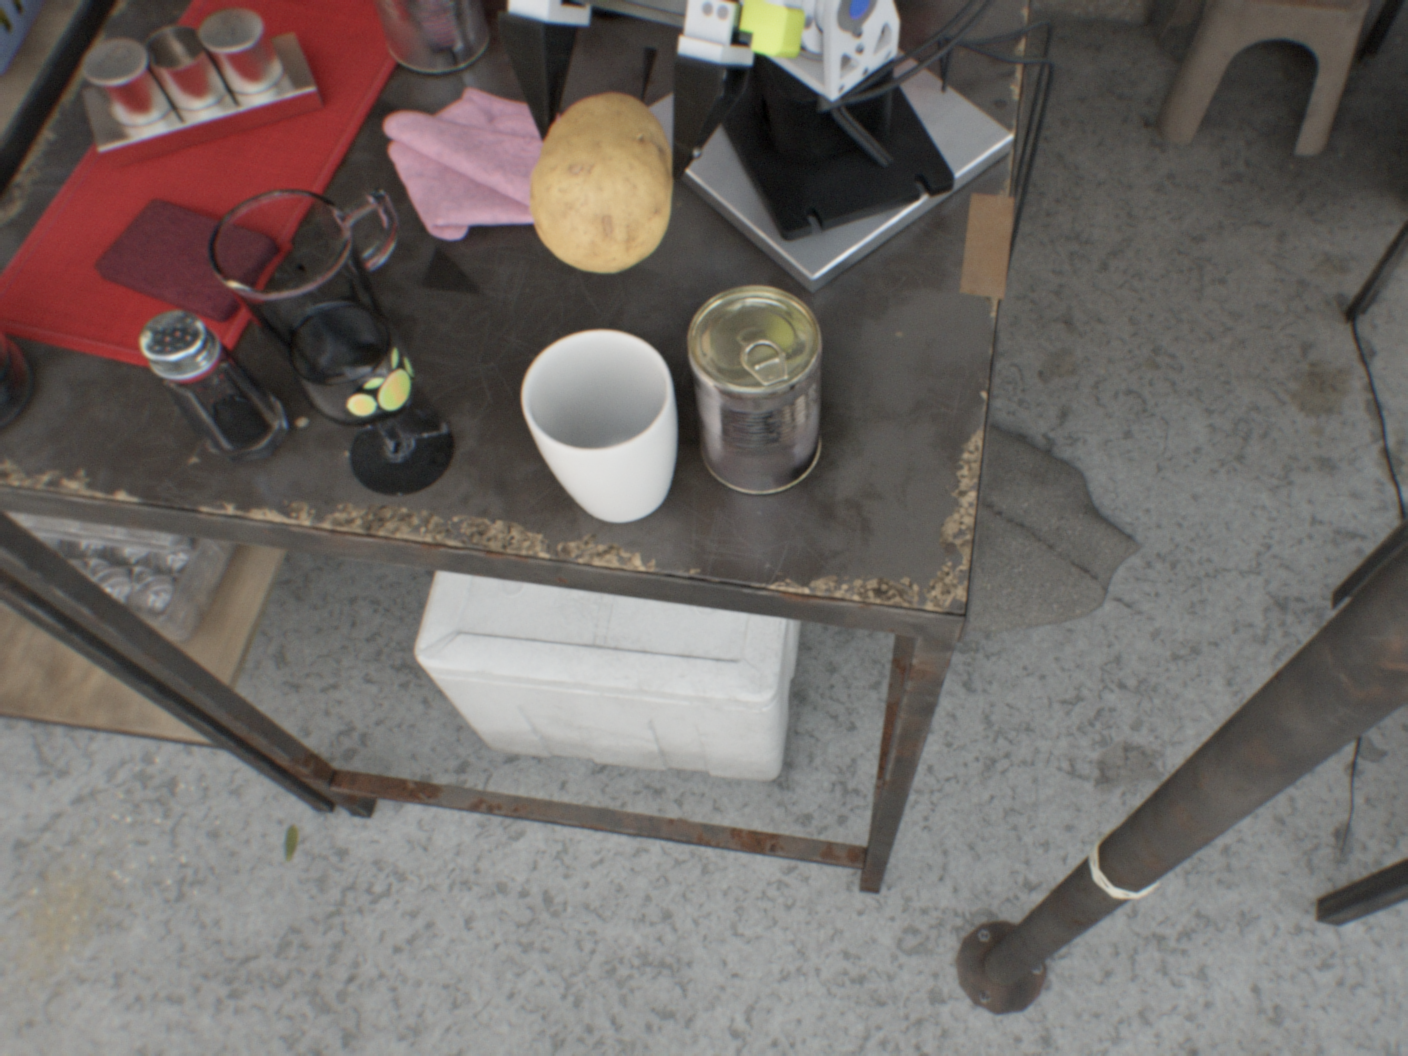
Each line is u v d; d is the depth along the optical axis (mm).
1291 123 2097
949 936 1492
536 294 794
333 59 882
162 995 1451
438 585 1325
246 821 1544
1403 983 1475
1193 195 2022
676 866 1526
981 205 832
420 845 1533
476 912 1498
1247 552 1730
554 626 1307
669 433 655
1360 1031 1450
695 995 1458
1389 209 2014
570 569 714
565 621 1310
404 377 654
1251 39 1900
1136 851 812
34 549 867
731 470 711
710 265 807
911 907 1507
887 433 751
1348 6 1850
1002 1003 1453
